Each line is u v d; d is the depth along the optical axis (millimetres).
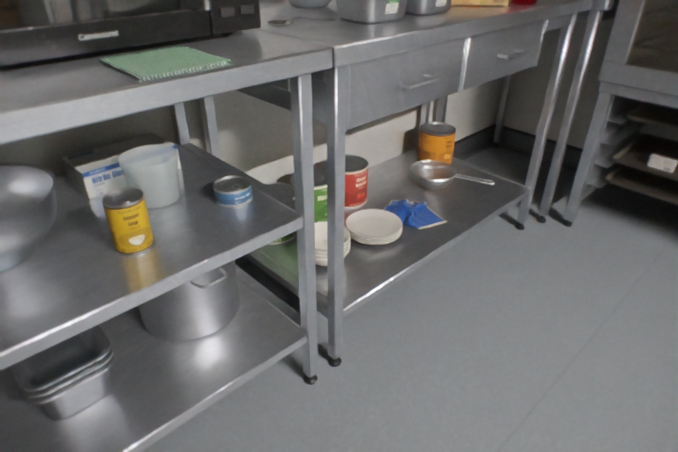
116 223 881
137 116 1334
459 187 1934
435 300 1650
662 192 1897
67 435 980
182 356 1165
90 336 1078
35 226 842
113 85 661
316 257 1425
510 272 1787
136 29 800
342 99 995
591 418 1254
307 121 950
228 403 1288
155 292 856
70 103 615
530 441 1197
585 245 1943
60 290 830
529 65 1515
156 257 915
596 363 1414
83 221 1025
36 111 591
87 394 1015
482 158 2672
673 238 1991
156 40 830
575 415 1262
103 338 1027
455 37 1135
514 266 1819
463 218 1728
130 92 662
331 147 1046
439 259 1855
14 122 580
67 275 866
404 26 1073
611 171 2064
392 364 1407
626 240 1976
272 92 1181
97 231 992
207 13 874
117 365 1139
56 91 636
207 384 1094
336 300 1265
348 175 1706
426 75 1150
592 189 2064
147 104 685
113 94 647
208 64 742
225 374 1119
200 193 1136
